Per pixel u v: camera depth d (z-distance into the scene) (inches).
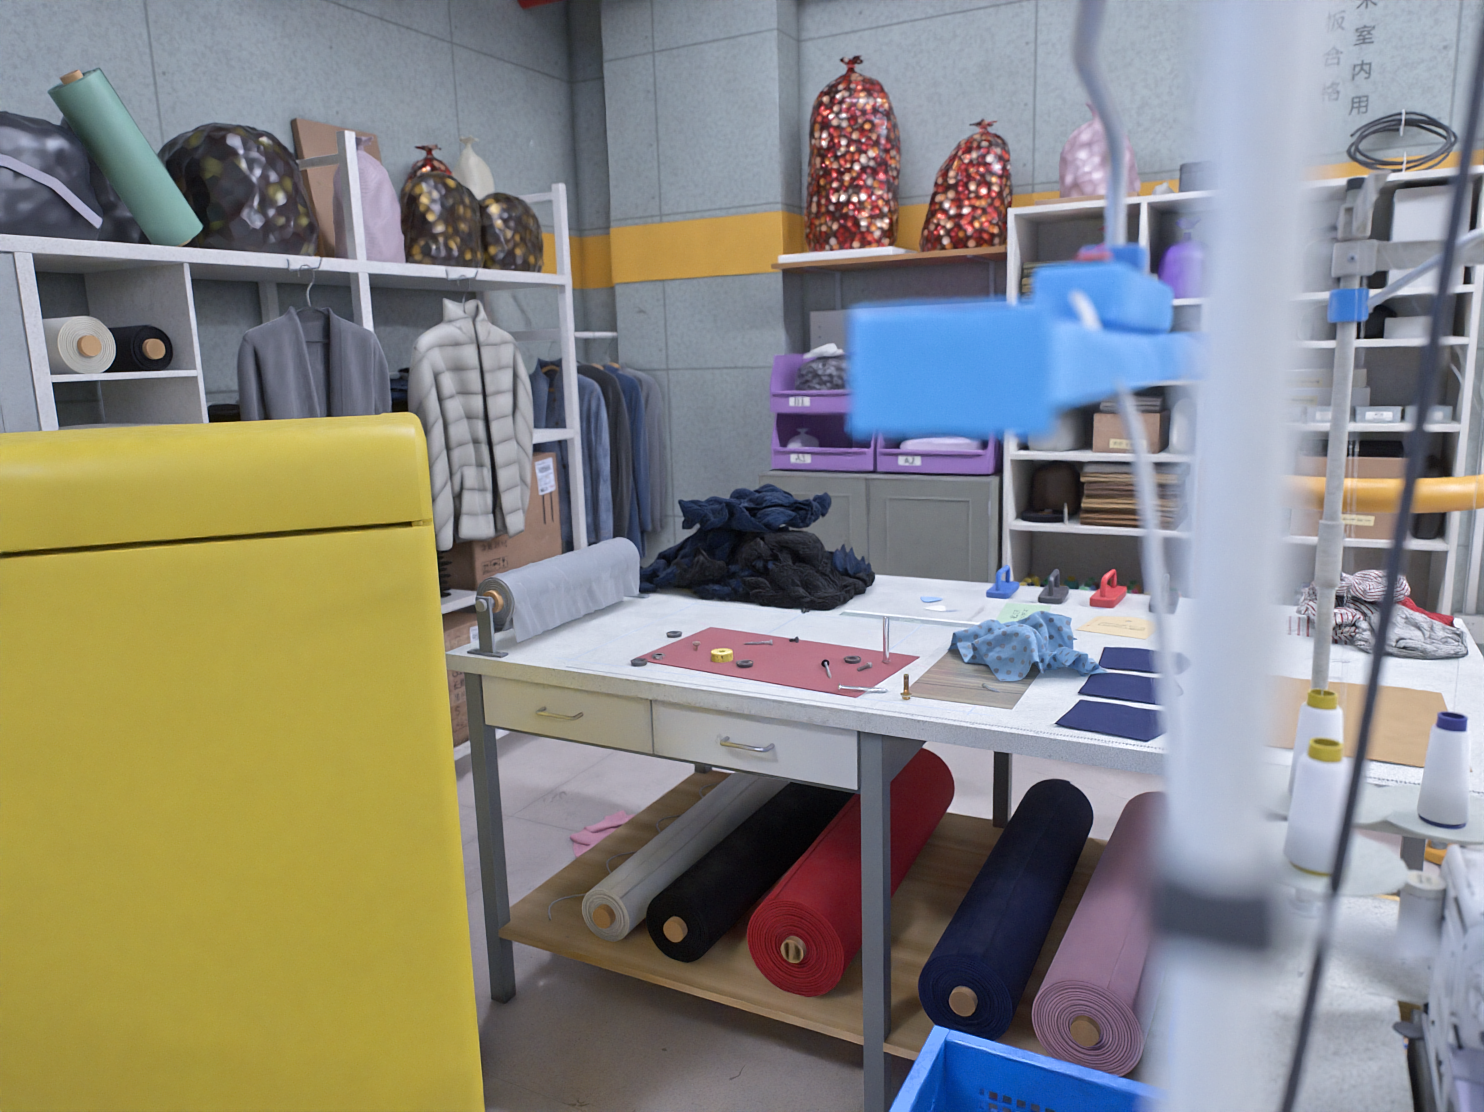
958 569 141.02
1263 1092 35.29
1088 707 67.56
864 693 72.09
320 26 132.43
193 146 106.74
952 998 72.42
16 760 53.76
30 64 102.83
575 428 155.26
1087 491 135.54
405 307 147.83
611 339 183.38
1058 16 140.84
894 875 87.67
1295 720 64.03
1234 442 5.18
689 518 102.66
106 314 107.02
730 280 161.97
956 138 149.91
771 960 79.66
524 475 139.31
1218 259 5.10
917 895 92.73
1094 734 63.25
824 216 149.80
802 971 78.84
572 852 118.13
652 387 169.74
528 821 126.36
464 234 133.65
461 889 61.88
